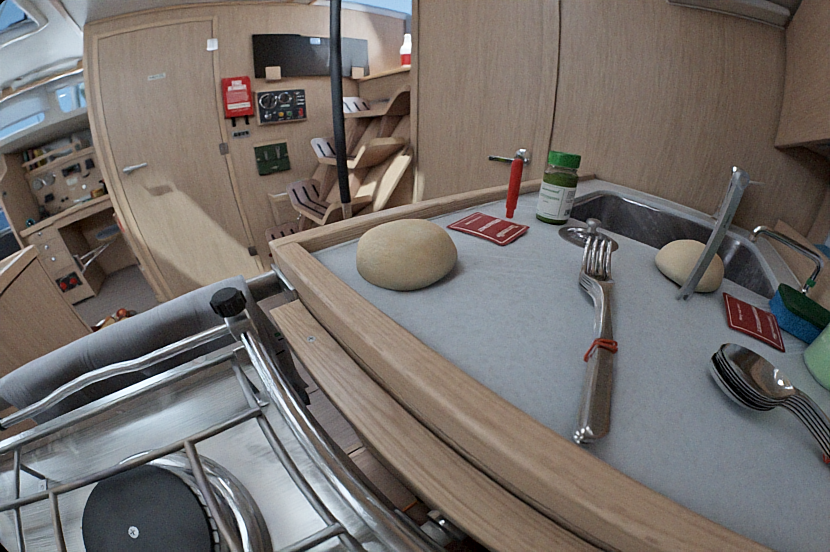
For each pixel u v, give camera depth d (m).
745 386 0.082
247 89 1.081
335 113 0.798
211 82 0.959
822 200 0.218
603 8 0.377
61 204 1.200
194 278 1.437
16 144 0.562
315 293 0.170
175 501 0.070
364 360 0.152
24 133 0.561
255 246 1.645
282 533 0.084
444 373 0.116
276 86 1.200
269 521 0.089
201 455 0.113
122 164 0.869
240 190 1.407
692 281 0.173
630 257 0.256
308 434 0.096
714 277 0.178
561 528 0.072
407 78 1.206
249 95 1.108
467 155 0.984
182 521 0.062
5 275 0.192
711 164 0.423
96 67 0.494
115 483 0.064
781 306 0.140
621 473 0.067
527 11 0.517
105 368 0.103
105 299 1.443
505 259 0.246
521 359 0.144
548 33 0.523
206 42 0.799
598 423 0.091
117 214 0.961
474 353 0.150
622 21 0.372
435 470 0.104
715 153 0.403
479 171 0.980
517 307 0.185
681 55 0.330
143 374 0.174
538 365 0.140
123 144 0.824
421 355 0.125
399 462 0.108
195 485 0.090
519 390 0.126
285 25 0.986
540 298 0.194
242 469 0.114
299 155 1.536
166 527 0.056
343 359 0.165
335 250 0.259
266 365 0.128
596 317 0.154
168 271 1.299
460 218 0.337
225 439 0.130
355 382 0.150
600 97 0.550
